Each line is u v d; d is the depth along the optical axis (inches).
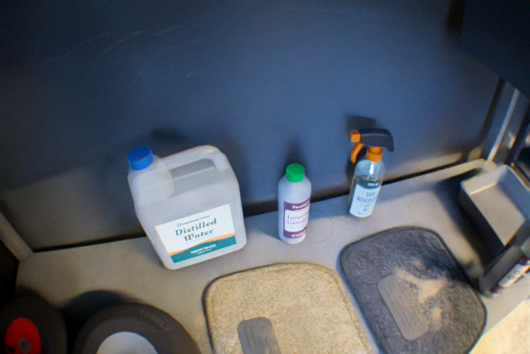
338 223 26.69
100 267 23.13
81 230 26.61
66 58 15.81
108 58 17.06
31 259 22.80
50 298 20.04
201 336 19.25
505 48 13.93
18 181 20.36
